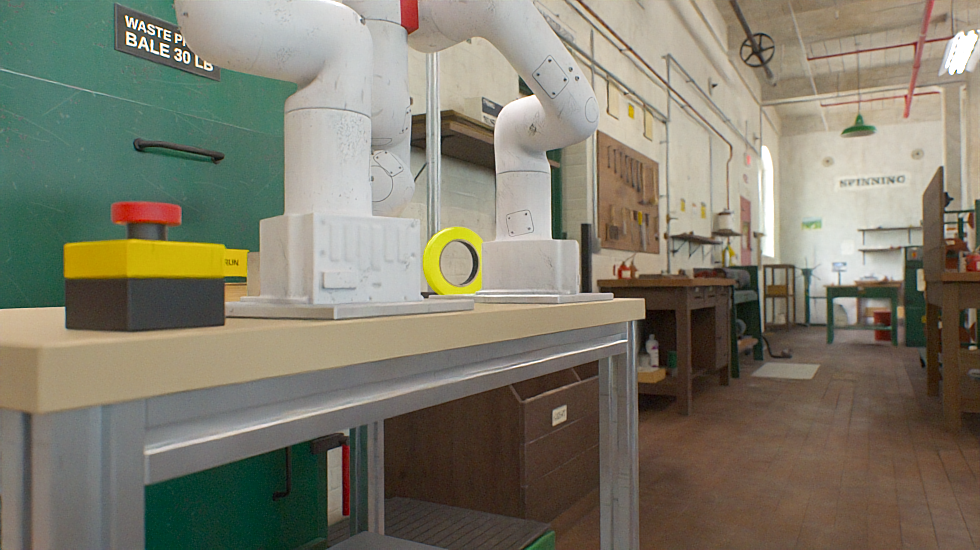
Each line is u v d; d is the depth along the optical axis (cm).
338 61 61.5
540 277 93.2
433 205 128.1
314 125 60.9
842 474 302.7
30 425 35.3
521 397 288.1
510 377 74.2
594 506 261.9
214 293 44.6
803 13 830.9
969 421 413.6
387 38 80.5
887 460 325.5
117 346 35.2
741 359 751.6
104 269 40.8
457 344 63.2
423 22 85.2
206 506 122.5
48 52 102.1
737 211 956.3
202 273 43.8
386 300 59.7
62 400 32.8
